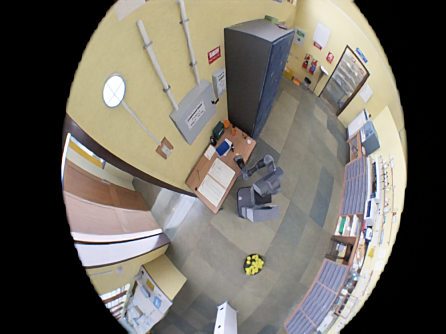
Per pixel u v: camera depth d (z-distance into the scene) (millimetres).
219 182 1276
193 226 1791
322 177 2058
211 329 978
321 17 959
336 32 931
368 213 762
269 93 1152
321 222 1751
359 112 1727
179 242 1678
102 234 382
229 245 1707
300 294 1243
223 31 605
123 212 1002
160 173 819
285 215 1853
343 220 1522
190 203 1916
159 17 212
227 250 1678
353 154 2023
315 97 2876
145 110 459
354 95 1621
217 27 538
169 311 1036
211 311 1203
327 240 1597
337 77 3442
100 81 125
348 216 1384
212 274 1518
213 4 368
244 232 1780
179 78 571
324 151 2261
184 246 1662
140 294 638
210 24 479
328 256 1457
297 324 690
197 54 574
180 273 1443
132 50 209
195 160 1323
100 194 642
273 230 1778
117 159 369
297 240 1687
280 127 2416
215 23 500
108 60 118
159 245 1290
